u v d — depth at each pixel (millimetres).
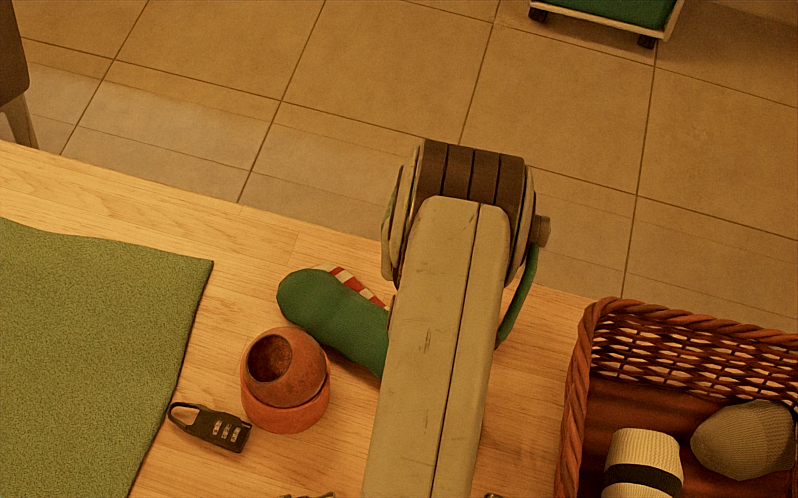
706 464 899
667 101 2401
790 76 2492
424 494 437
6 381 912
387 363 461
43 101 2243
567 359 979
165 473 884
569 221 2185
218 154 2202
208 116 2256
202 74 2321
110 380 922
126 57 2332
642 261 2146
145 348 942
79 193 1034
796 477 905
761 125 2390
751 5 2581
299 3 2469
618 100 2388
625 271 2130
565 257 2135
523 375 966
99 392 915
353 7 2476
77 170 1049
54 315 953
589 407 944
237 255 1010
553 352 982
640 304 882
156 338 948
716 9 2598
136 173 2157
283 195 2158
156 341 947
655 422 942
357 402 937
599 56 2461
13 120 1919
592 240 2164
